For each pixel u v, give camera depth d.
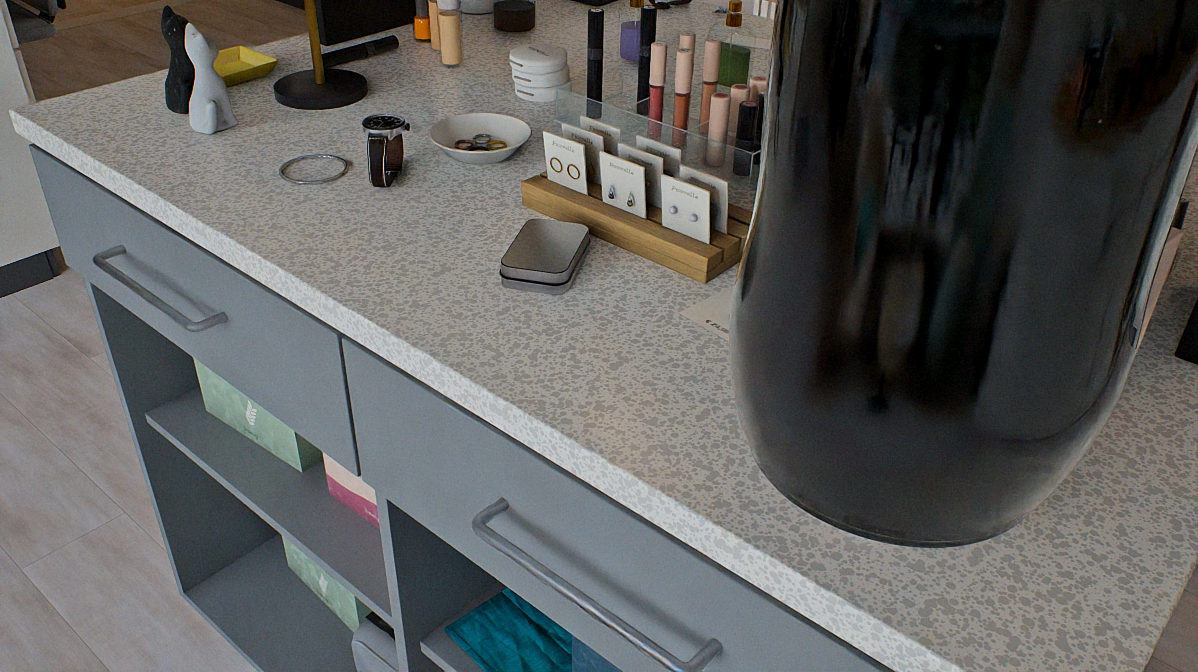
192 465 1.509
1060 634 0.548
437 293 0.832
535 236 0.872
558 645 1.086
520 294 0.834
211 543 1.597
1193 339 0.758
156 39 4.211
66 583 1.730
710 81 1.080
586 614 0.757
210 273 0.963
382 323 0.793
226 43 4.184
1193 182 1.046
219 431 1.378
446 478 0.816
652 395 0.721
